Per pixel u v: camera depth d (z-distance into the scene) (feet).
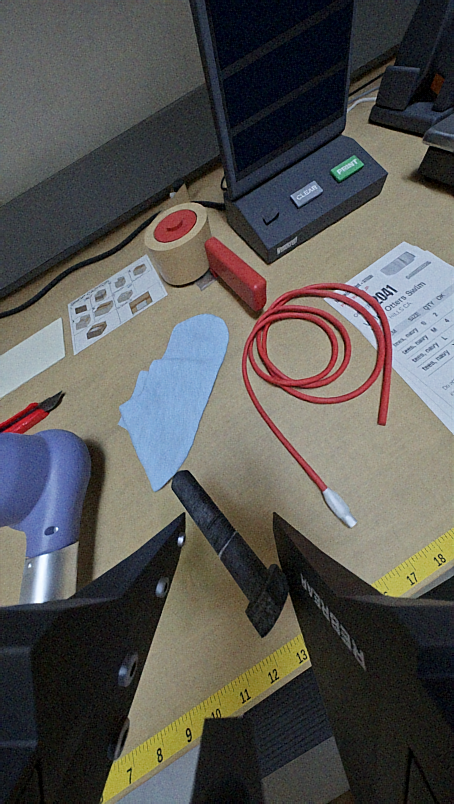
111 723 0.169
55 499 0.515
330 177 0.898
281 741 2.247
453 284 0.679
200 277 0.979
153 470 0.624
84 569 0.599
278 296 0.838
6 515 0.455
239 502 0.575
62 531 0.511
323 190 0.887
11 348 1.135
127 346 0.927
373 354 0.652
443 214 0.808
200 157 1.299
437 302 0.667
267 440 0.623
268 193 0.916
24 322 1.210
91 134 1.112
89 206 1.217
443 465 0.503
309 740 2.208
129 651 0.191
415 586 0.435
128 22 0.938
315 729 2.228
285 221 0.875
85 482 0.593
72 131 1.076
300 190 0.881
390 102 1.068
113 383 0.859
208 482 0.615
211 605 0.500
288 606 0.468
